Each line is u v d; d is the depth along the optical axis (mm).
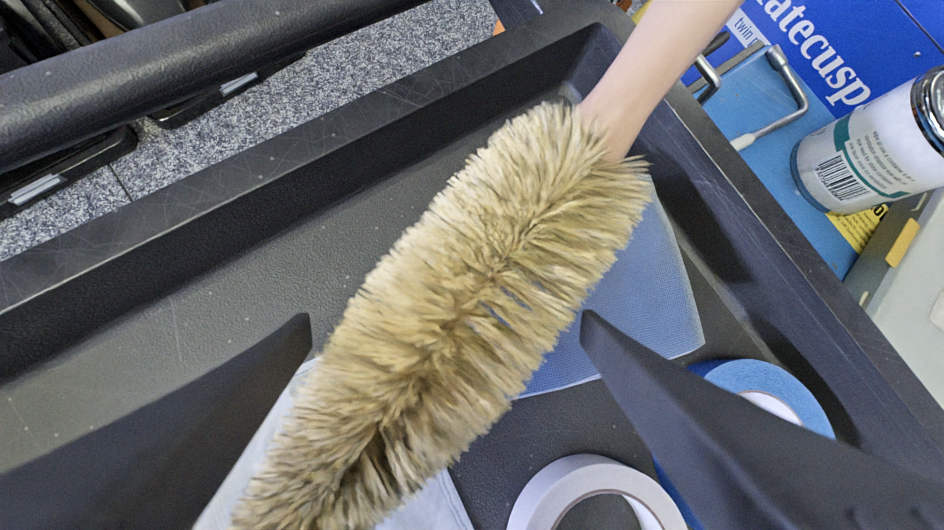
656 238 240
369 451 109
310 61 1041
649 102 134
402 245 115
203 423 66
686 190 279
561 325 121
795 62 769
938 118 344
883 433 256
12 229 820
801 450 58
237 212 200
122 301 204
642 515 237
